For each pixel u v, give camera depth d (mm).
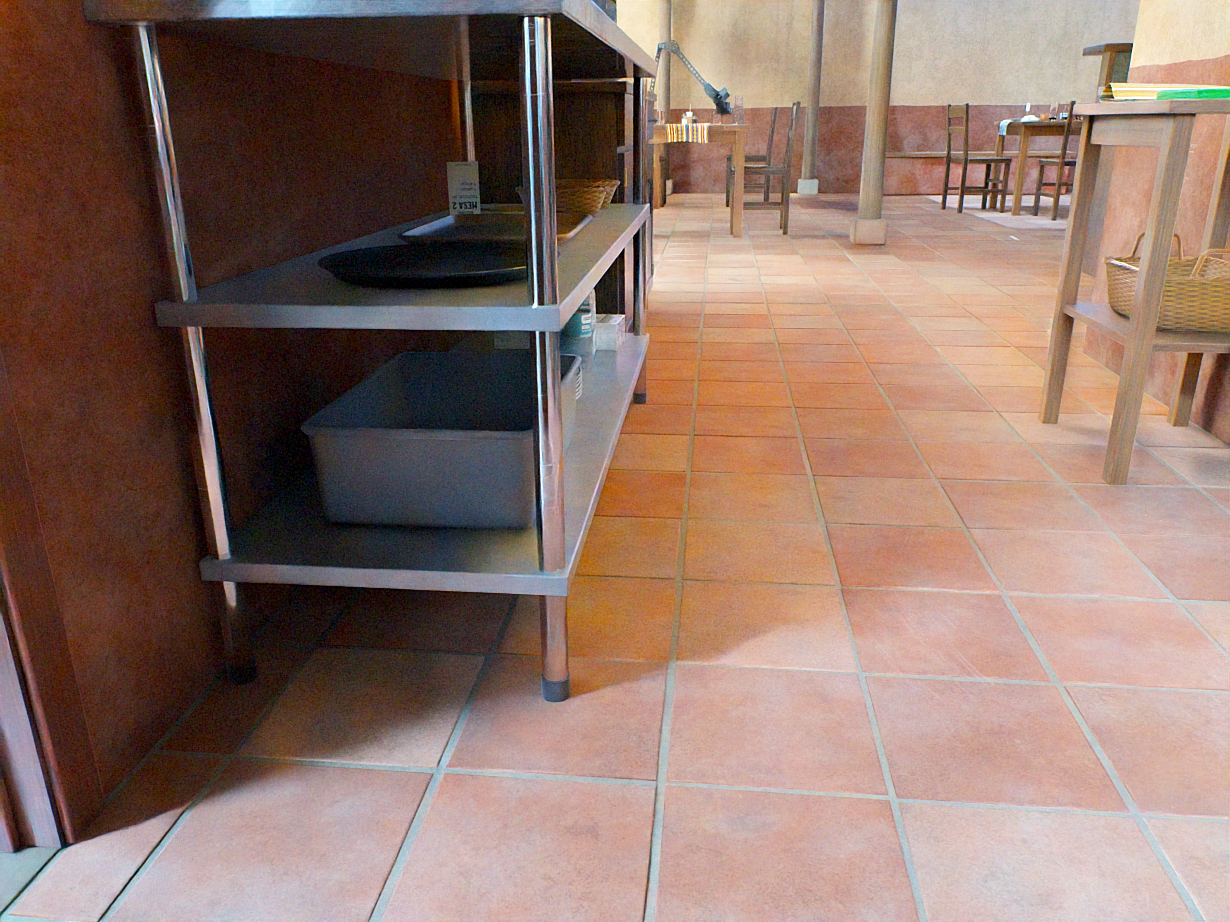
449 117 2543
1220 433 2402
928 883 1016
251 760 1230
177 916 984
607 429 1874
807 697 1347
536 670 1420
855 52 10270
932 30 10118
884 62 5893
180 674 1314
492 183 2800
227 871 1043
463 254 1579
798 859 1051
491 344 2611
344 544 1371
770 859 1052
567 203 2155
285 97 1581
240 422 1461
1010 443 2401
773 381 2989
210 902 1001
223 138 1387
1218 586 1653
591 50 1551
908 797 1147
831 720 1295
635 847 1071
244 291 1278
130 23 1081
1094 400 2750
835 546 1825
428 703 1342
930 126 10437
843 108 10472
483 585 1285
